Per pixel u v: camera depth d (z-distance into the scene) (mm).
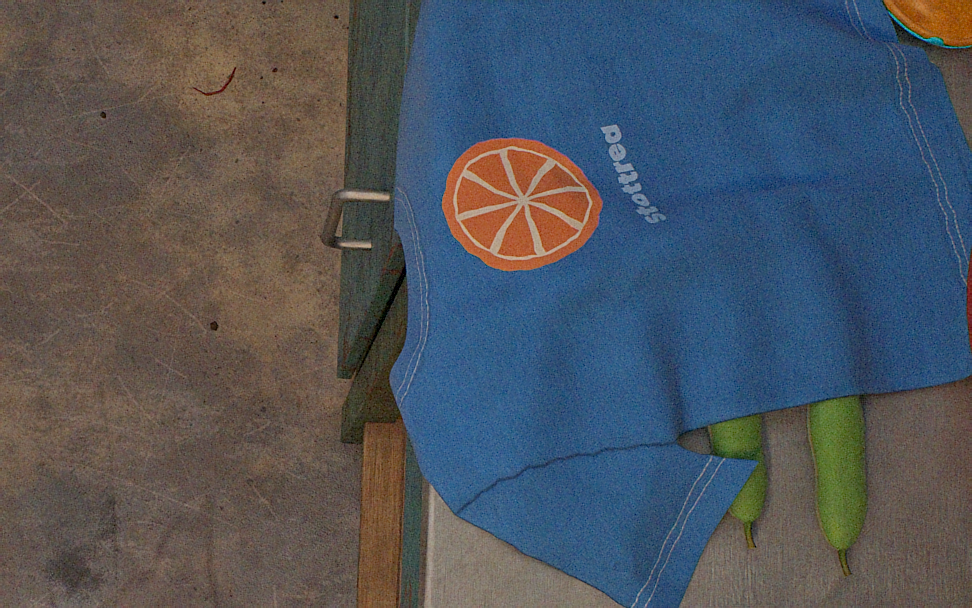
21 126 1787
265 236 1769
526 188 878
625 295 853
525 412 849
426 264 887
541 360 852
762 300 859
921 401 871
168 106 1789
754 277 859
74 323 1757
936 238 880
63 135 1785
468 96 890
